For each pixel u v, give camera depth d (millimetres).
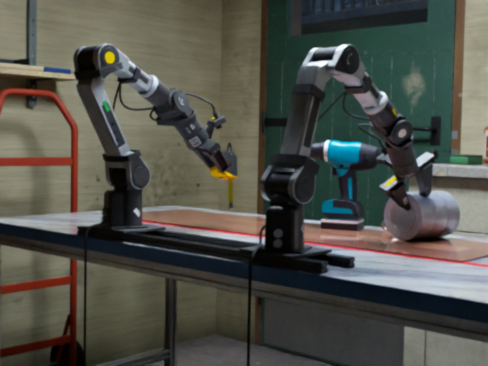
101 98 1659
